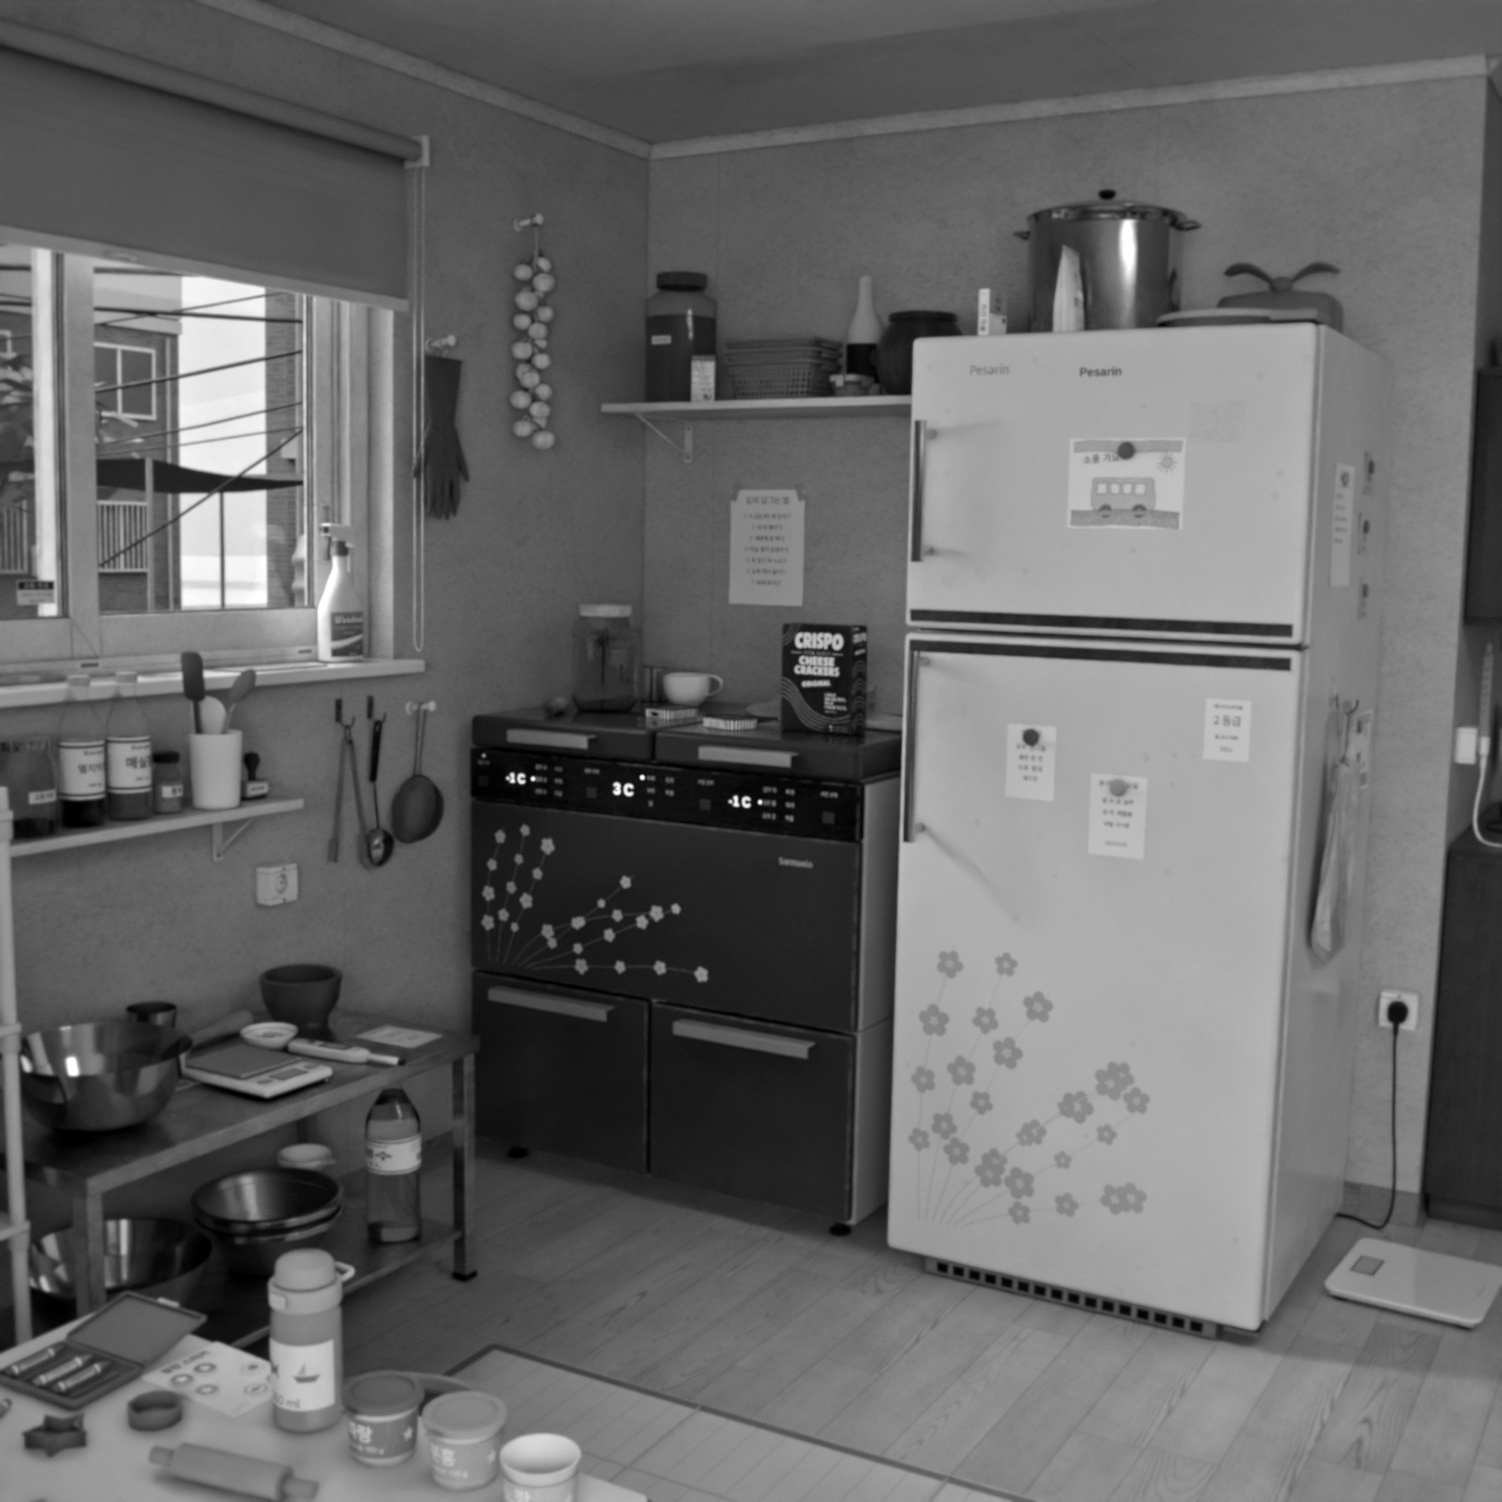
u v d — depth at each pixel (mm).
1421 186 3292
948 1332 2983
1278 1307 3094
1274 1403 2737
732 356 3844
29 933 2795
